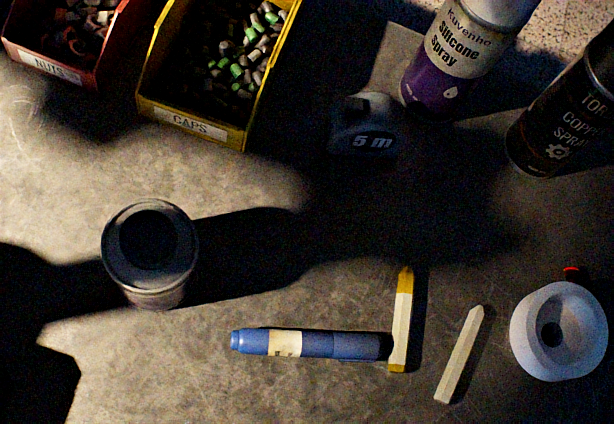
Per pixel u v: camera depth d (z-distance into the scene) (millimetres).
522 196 601
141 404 478
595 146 639
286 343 492
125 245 427
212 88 563
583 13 1861
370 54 629
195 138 566
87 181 535
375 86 617
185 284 466
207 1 597
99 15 568
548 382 538
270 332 495
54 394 468
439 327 540
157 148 556
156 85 568
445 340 537
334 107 554
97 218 525
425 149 601
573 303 521
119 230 432
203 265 526
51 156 537
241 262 532
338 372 513
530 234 587
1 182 521
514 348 510
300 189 565
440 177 592
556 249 587
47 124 547
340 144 557
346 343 500
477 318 534
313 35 626
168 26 540
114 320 497
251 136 562
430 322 541
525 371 538
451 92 554
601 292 579
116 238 448
